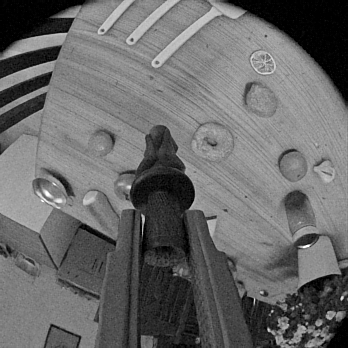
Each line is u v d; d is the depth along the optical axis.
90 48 0.267
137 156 0.462
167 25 0.217
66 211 0.727
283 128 0.311
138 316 0.065
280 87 0.250
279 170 0.388
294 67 0.206
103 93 0.348
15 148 1.281
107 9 0.195
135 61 0.285
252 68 0.243
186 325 2.284
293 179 0.342
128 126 0.402
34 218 1.010
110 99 0.357
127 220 0.103
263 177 0.417
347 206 0.377
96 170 0.525
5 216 0.969
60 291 2.159
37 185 0.577
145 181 0.120
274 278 0.798
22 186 1.105
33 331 1.692
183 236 0.100
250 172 0.418
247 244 0.630
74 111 0.391
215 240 0.651
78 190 0.610
